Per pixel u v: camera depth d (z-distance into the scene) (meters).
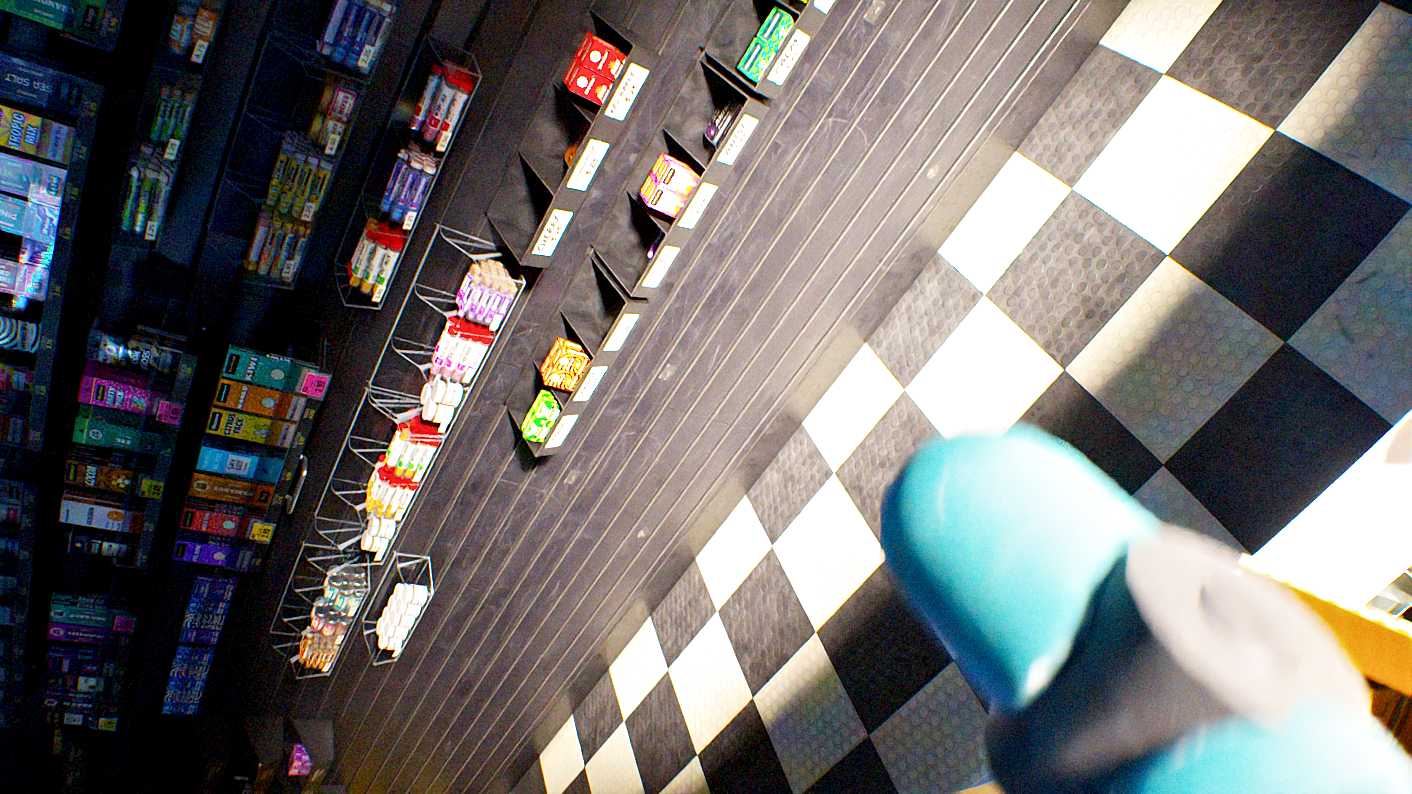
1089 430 1.551
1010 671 0.090
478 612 2.334
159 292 1.405
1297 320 1.275
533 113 1.437
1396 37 1.199
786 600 2.134
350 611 1.956
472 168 1.462
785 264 1.851
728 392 2.090
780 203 1.735
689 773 2.296
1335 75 1.282
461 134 1.413
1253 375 1.319
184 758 2.346
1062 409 1.609
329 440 1.757
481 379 1.805
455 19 1.280
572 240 1.630
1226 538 1.300
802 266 1.872
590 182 1.407
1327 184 1.270
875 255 1.922
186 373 1.356
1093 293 1.607
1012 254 1.792
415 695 2.511
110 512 1.491
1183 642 0.074
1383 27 1.220
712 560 2.434
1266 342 1.311
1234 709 0.070
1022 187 1.808
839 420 2.124
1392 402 1.134
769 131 1.611
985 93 1.714
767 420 2.189
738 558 2.336
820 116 1.643
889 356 2.030
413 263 1.548
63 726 1.910
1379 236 1.189
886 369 2.028
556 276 1.674
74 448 1.405
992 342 1.785
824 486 2.114
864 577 1.933
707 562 2.452
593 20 1.353
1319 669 0.079
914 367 1.954
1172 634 0.075
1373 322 1.176
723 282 1.827
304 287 1.503
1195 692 0.072
